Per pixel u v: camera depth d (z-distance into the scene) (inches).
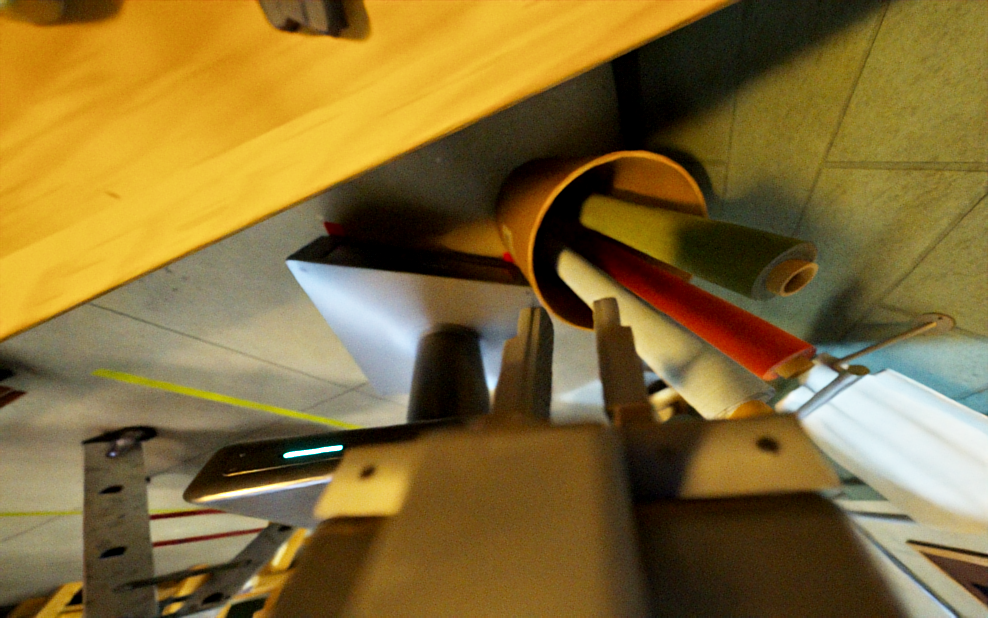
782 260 9.25
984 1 8.00
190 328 26.82
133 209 3.85
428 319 24.40
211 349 29.14
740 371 9.34
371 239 25.67
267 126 3.65
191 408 34.28
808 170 14.64
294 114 3.64
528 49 3.84
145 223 4.00
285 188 4.18
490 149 23.13
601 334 3.65
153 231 4.09
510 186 22.43
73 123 3.17
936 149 10.47
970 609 25.92
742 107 15.51
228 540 69.66
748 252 9.74
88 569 25.73
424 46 3.53
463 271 24.54
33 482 35.60
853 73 11.08
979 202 10.37
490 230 28.53
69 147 3.29
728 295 27.85
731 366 9.54
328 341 32.90
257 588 49.90
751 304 25.62
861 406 16.36
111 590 25.65
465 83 3.91
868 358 18.58
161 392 31.25
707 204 22.49
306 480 10.46
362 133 3.98
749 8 12.59
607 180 24.68
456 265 25.48
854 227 14.45
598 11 3.77
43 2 2.50
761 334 13.43
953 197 10.85
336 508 2.11
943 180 10.80
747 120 15.72
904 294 14.40
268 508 11.06
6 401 23.25
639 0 3.81
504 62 3.87
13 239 3.72
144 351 27.16
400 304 22.33
